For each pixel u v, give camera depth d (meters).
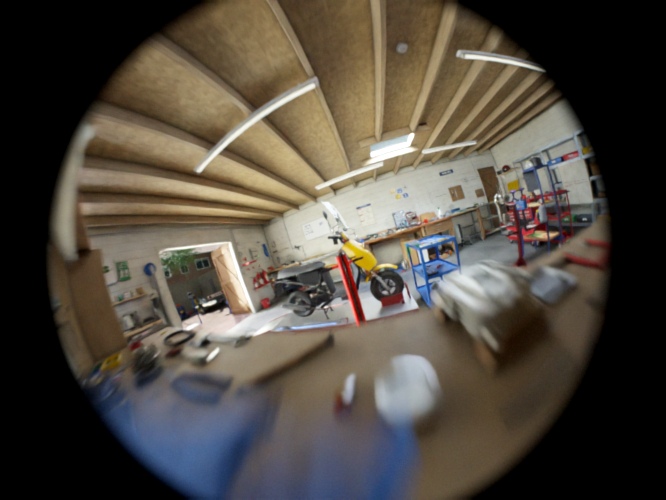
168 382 0.180
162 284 1.676
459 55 0.383
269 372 0.206
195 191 1.695
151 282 1.479
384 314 1.547
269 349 0.308
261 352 0.301
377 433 0.087
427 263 1.802
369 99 1.176
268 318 2.974
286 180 2.667
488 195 3.016
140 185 0.908
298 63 0.633
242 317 3.487
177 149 0.895
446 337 0.177
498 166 2.604
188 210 2.038
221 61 0.399
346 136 1.839
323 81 0.866
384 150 2.548
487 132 1.783
